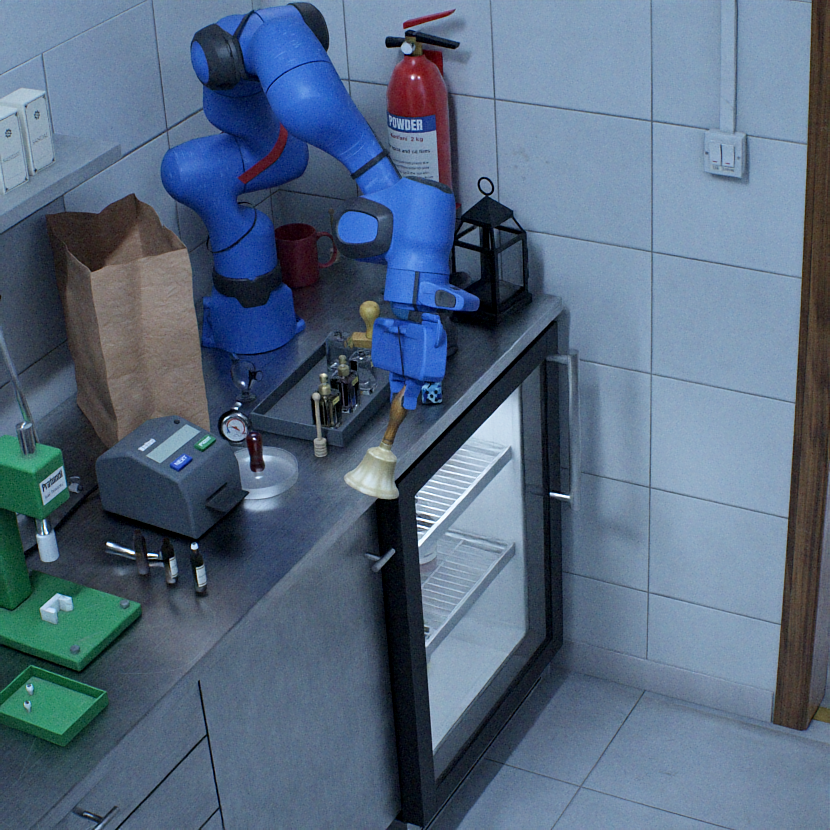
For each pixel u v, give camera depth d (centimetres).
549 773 346.3
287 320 316.1
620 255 321.2
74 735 225.1
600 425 341.1
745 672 352.5
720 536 339.8
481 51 314.8
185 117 318.3
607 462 344.5
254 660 259.8
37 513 231.9
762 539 335.4
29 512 232.6
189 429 268.2
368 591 288.6
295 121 259.8
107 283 265.9
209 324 322.1
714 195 306.3
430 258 249.1
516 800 340.0
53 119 285.4
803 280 304.8
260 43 262.0
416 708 304.7
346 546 278.8
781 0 283.2
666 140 305.7
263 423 289.3
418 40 310.8
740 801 335.4
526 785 343.6
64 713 228.9
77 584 251.6
